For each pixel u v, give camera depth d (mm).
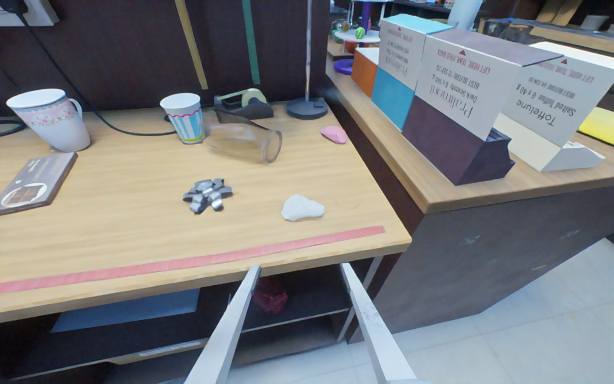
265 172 463
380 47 518
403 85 464
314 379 878
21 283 290
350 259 352
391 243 346
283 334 900
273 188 429
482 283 705
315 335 900
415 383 88
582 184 391
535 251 590
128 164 475
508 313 1063
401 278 537
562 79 343
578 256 1290
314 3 585
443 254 486
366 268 480
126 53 582
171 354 847
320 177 454
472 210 380
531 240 529
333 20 2124
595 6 1624
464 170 342
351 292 154
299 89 729
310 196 415
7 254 321
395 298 638
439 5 2670
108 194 410
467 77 304
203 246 335
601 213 498
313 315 636
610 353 955
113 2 515
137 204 394
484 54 273
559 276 1201
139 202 397
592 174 395
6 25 481
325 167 478
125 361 806
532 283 1170
